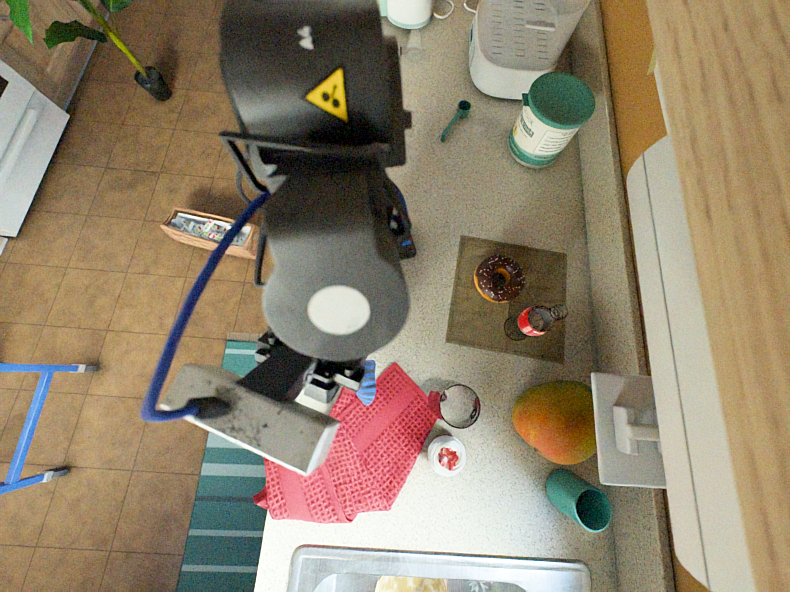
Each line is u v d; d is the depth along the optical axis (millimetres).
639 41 579
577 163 714
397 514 512
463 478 531
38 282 1479
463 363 582
